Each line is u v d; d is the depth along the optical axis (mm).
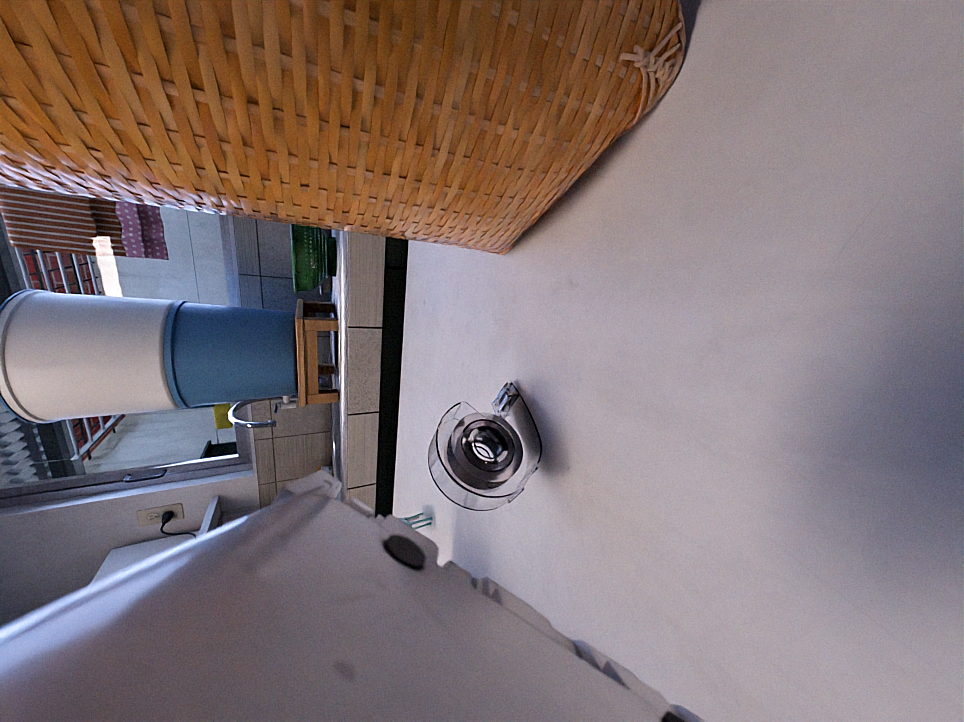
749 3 136
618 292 196
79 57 102
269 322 822
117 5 96
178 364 717
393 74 127
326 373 1062
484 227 214
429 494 536
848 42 112
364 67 123
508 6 126
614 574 205
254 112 125
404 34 120
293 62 116
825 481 119
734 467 145
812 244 121
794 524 127
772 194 131
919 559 102
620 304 195
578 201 223
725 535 149
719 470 150
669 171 167
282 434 1279
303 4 107
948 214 96
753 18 135
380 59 123
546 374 259
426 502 551
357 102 131
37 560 1081
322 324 826
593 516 219
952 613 97
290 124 131
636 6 143
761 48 133
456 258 412
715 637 154
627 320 191
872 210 108
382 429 830
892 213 104
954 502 96
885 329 106
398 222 197
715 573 153
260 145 136
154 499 1169
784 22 127
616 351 199
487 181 176
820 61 118
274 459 1298
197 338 735
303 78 120
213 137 129
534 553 280
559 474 248
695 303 157
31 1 92
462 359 404
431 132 147
